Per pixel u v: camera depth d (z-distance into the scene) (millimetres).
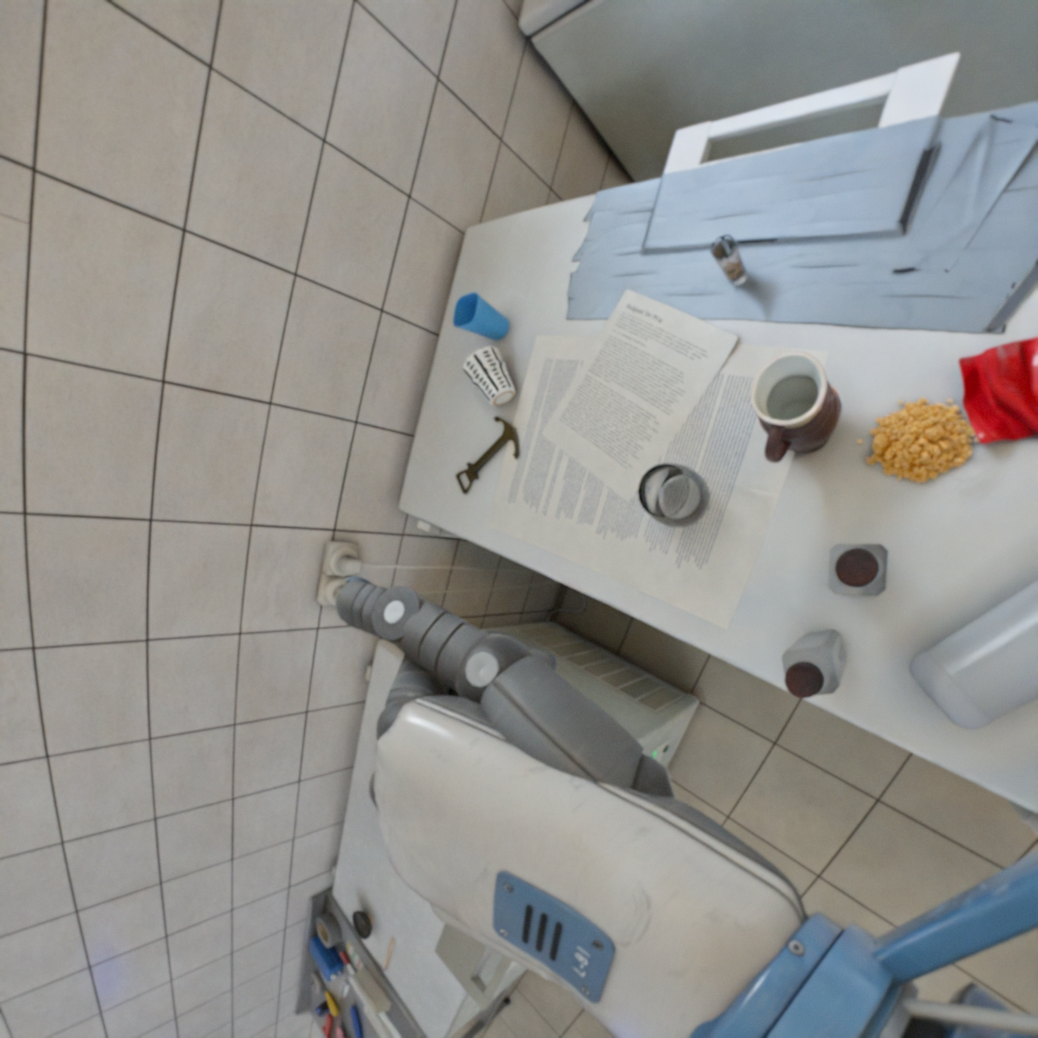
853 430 456
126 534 745
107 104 494
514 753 138
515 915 128
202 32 519
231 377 762
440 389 976
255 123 610
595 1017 119
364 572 1147
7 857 777
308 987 1725
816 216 451
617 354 670
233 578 920
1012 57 551
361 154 730
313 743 1247
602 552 714
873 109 715
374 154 743
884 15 564
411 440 1083
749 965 90
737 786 1303
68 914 910
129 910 1021
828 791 1117
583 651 1512
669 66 771
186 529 817
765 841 1237
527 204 1003
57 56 445
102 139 508
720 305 550
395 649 1164
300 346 820
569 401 741
